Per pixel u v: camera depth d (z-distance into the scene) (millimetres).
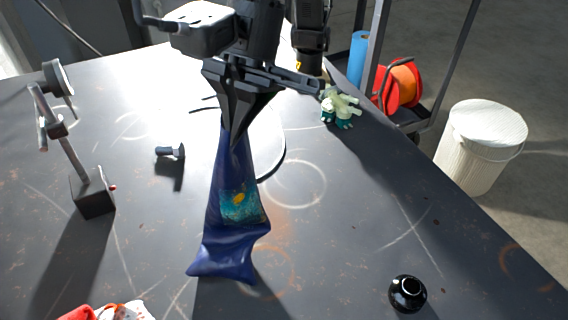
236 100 423
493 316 539
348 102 798
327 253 601
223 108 416
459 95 2306
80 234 618
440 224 641
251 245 554
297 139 774
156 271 577
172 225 632
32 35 1925
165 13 1689
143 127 791
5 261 584
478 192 1762
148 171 710
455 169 1705
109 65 939
